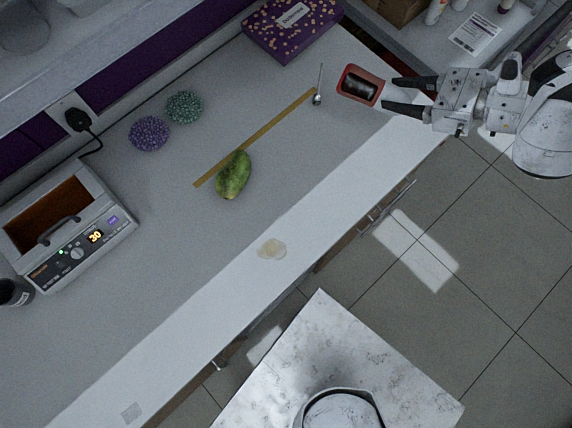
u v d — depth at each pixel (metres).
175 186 0.953
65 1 0.492
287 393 0.771
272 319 1.714
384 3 1.128
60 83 0.525
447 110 0.638
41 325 0.848
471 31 1.155
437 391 0.772
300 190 0.949
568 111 0.463
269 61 1.072
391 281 1.768
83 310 0.858
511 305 1.734
